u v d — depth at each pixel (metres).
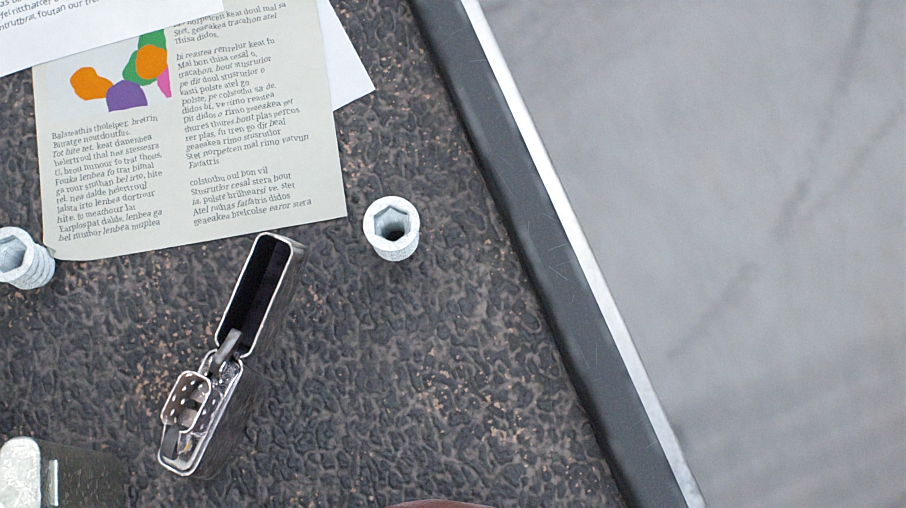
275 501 0.349
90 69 0.385
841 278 1.292
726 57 1.364
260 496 0.349
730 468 1.243
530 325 0.360
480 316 0.361
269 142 0.376
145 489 0.351
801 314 1.283
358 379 0.357
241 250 0.369
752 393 1.263
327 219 0.369
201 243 0.370
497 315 0.361
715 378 1.268
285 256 0.346
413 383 0.357
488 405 0.354
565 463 0.349
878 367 1.266
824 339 1.275
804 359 1.271
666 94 1.354
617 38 1.374
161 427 0.355
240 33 0.386
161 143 0.377
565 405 0.353
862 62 1.358
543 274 0.353
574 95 1.357
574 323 0.349
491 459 0.350
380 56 0.385
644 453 0.338
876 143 1.331
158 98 0.382
